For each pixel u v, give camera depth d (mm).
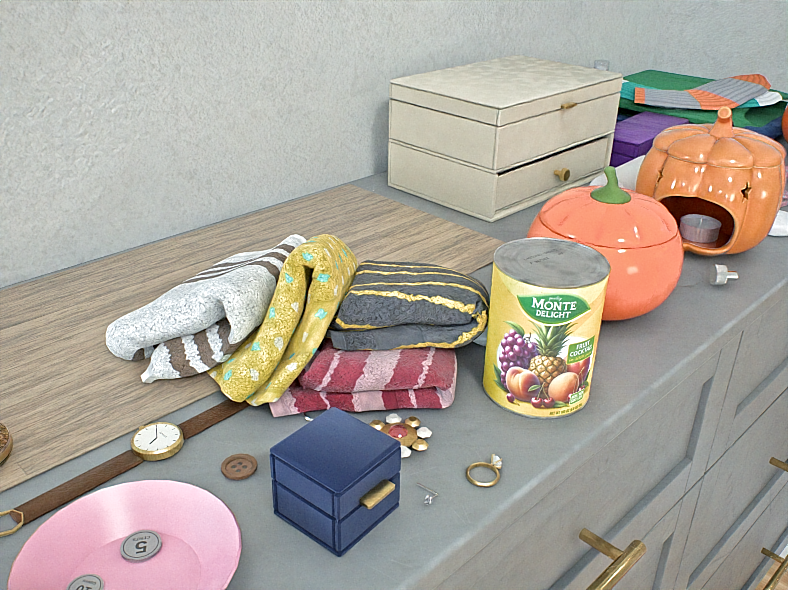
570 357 497
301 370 506
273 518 432
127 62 699
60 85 664
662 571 813
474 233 795
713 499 892
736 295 685
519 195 851
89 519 408
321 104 879
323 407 511
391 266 588
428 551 412
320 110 881
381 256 741
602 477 600
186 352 541
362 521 413
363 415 518
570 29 1182
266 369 500
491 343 522
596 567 641
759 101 1123
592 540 575
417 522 431
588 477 556
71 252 724
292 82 839
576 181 935
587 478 555
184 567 394
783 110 1173
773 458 1008
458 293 532
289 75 833
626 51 1324
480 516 436
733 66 1305
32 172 672
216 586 367
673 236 600
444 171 849
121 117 713
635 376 566
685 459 742
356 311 519
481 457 482
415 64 966
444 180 853
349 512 401
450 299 528
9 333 601
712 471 810
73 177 700
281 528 425
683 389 644
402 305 523
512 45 1093
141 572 391
